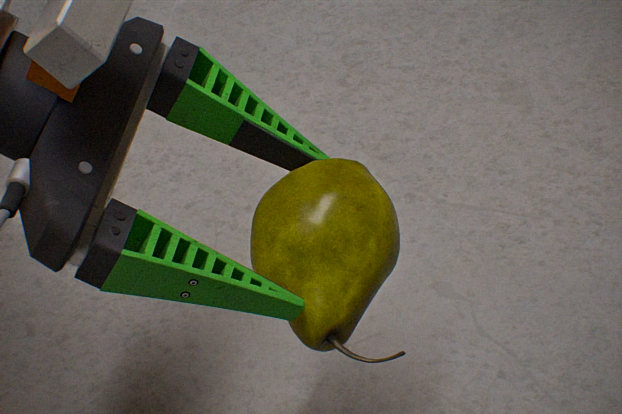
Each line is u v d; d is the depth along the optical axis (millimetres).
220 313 923
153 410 877
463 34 1085
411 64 1067
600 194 963
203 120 785
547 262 928
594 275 917
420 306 913
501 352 883
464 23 1093
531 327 894
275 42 1098
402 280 928
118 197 1001
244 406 873
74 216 690
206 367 895
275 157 791
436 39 1084
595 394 856
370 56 1077
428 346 891
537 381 866
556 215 954
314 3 1125
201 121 786
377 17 1107
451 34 1086
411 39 1086
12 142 723
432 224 959
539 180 977
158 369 897
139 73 753
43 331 926
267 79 1070
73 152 707
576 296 907
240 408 872
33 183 703
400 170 995
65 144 708
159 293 715
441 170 991
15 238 984
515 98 1033
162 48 792
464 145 1006
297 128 1032
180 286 713
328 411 865
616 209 953
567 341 884
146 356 905
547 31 1079
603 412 847
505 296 912
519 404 856
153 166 1019
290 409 868
